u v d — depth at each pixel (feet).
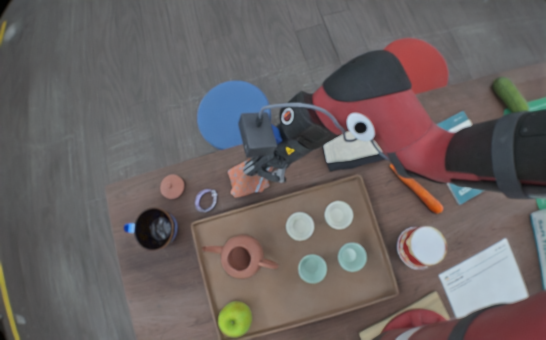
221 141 3.388
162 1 5.549
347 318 2.086
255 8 5.369
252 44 5.228
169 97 5.140
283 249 2.190
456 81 4.879
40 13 5.807
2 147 5.225
